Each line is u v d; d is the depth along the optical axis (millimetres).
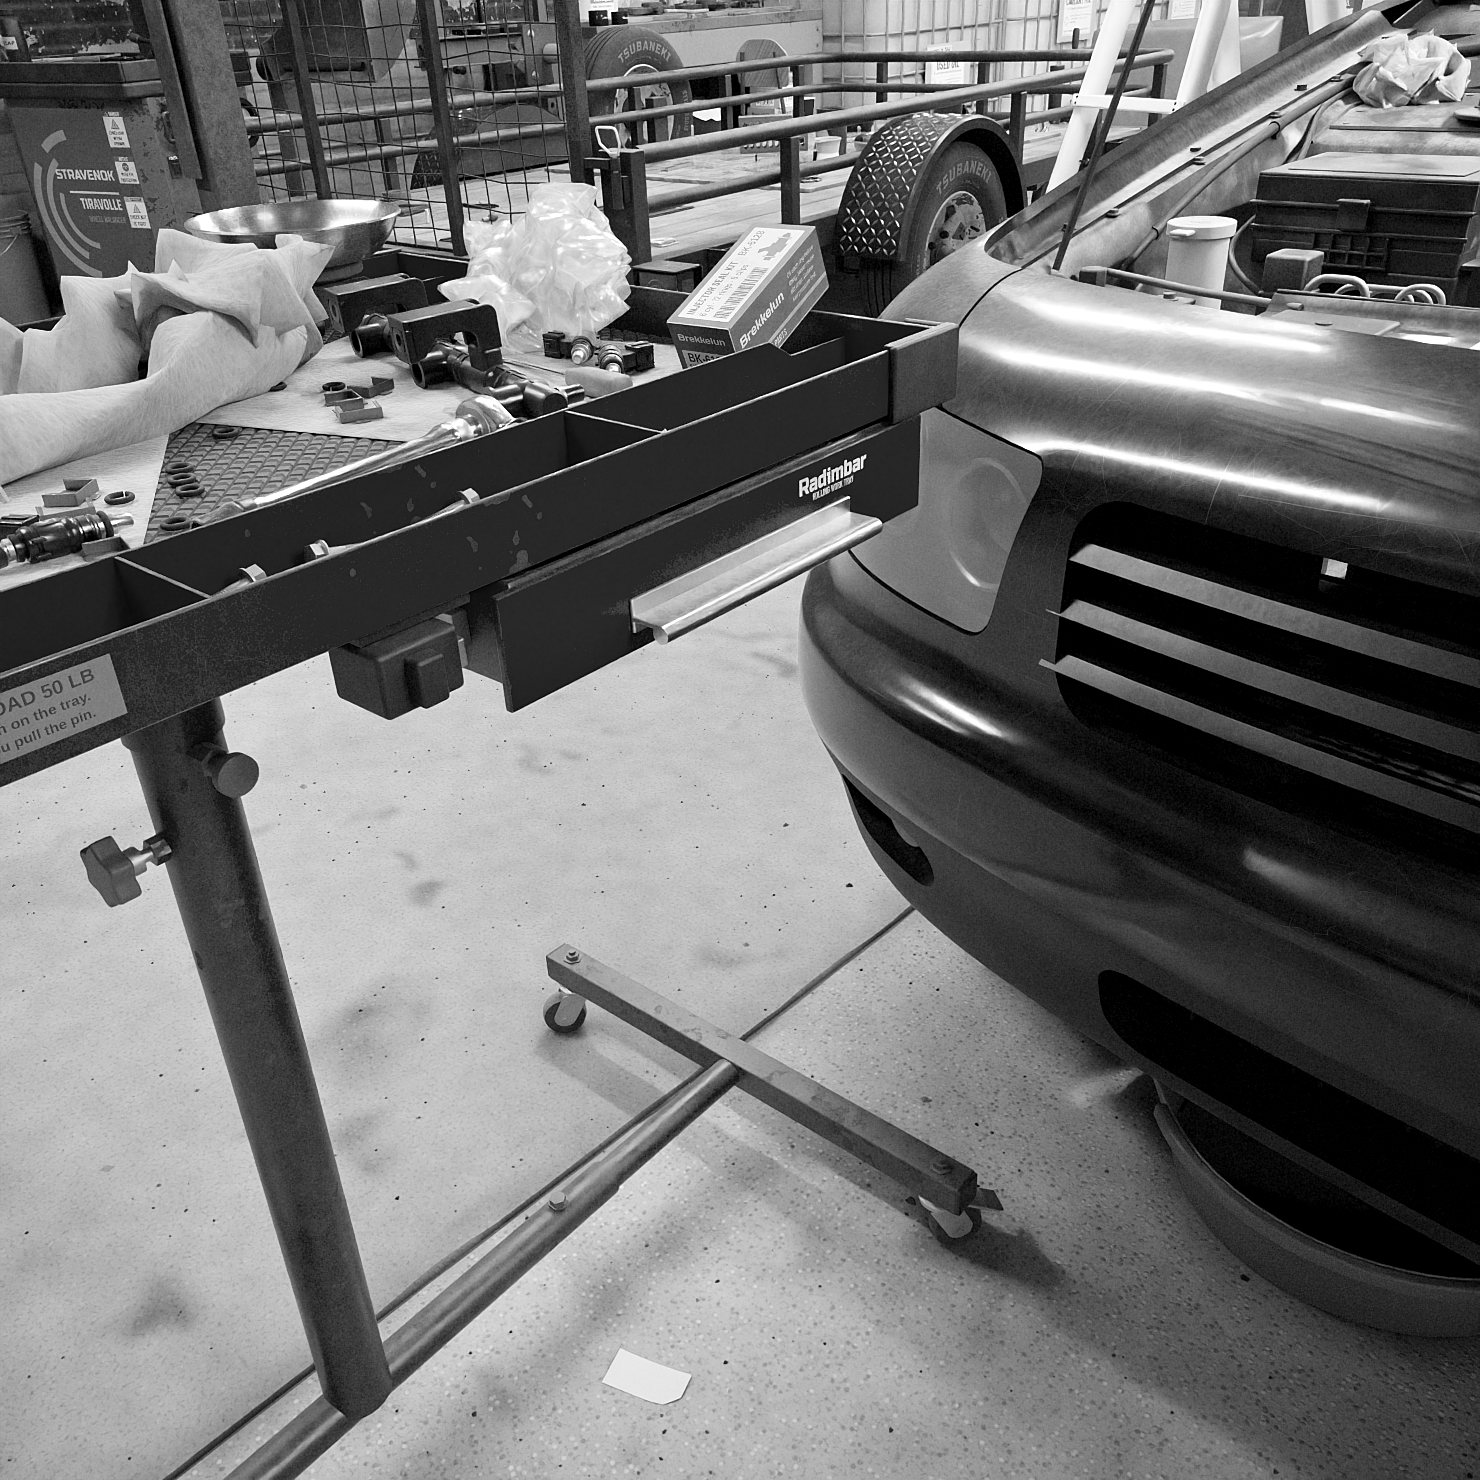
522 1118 1446
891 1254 1274
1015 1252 1271
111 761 2164
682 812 1961
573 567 614
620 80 5151
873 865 1825
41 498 684
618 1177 1253
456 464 641
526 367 880
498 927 1740
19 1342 1237
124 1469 1127
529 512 586
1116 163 1487
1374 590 894
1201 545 978
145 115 4570
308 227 1060
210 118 3606
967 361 1107
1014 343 1088
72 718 457
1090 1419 1126
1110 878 998
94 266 4908
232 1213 1352
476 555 570
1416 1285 1106
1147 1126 1400
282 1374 1194
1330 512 841
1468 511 790
